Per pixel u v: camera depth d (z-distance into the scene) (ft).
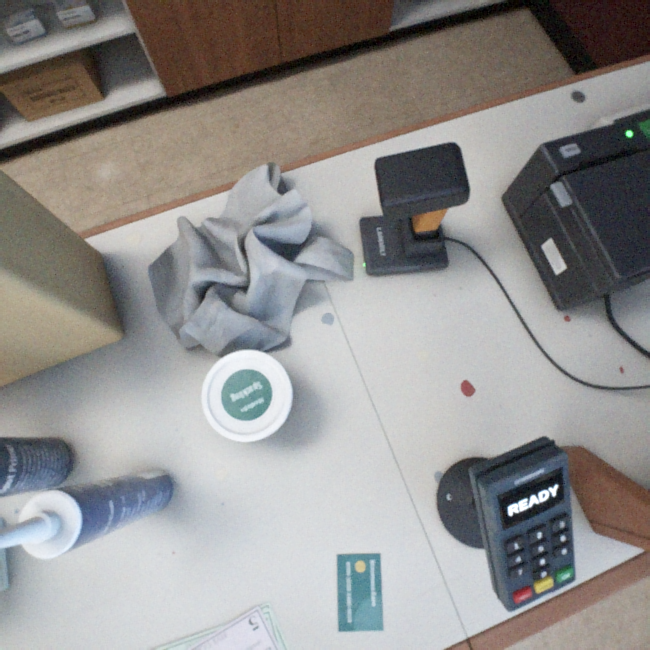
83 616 1.565
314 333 1.875
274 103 5.874
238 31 4.976
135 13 4.345
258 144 5.686
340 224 2.020
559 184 1.603
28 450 1.458
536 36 6.273
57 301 1.380
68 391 1.796
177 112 5.823
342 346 1.860
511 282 1.948
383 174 1.451
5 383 1.775
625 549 1.643
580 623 4.177
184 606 1.580
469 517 1.646
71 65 4.822
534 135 2.172
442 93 5.949
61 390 1.797
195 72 5.281
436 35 6.248
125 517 1.271
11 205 1.313
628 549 1.643
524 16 6.383
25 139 5.292
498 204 2.058
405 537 1.654
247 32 5.031
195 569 1.616
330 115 5.825
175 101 5.839
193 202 2.048
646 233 1.532
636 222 1.544
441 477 1.716
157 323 1.881
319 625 1.568
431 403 1.796
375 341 1.867
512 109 2.215
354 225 2.019
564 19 5.915
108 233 1.999
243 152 5.650
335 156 2.124
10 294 1.217
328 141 5.708
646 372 1.839
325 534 1.655
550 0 6.014
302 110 5.844
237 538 1.648
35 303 1.314
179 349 1.850
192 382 1.812
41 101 5.101
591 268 1.599
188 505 1.679
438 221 1.681
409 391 1.809
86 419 1.765
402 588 1.604
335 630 1.564
